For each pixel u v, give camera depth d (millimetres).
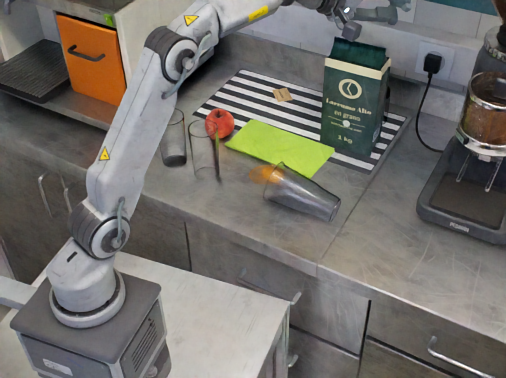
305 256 1259
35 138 1560
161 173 1455
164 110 945
